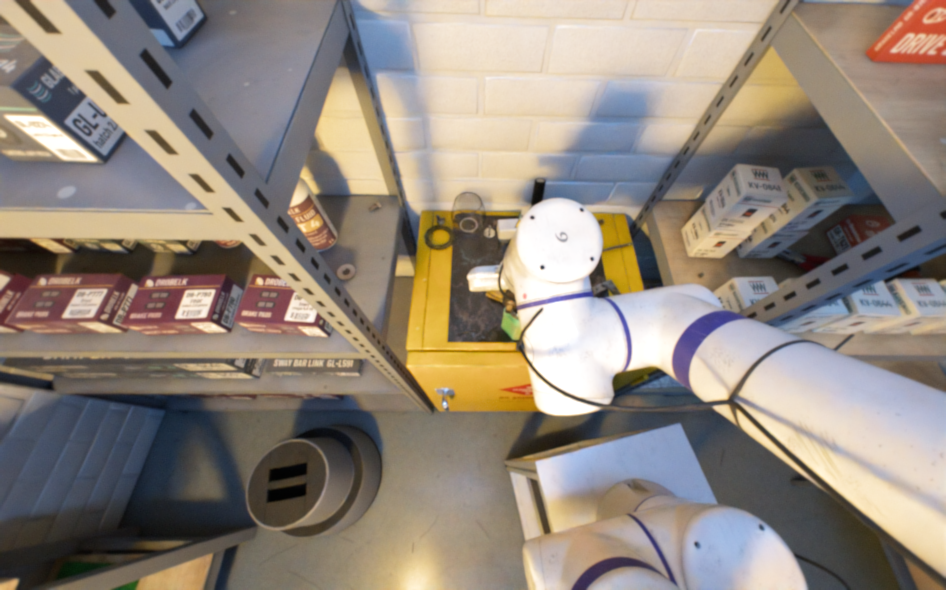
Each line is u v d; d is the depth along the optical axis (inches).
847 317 26.47
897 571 43.52
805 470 8.41
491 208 37.41
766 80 24.96
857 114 16.21
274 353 27.37
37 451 43.00
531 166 32.06
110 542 44.79
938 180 13.58
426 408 55.85
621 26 21.83
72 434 46.77
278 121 14.14
